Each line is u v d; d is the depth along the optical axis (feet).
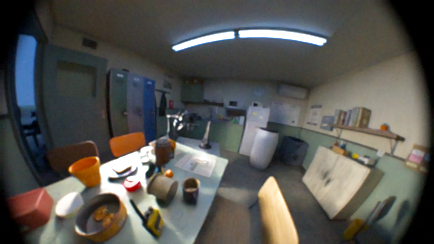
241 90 8.189
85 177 0.584
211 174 1.722
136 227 0.539
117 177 1.064
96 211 0.431
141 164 1.589
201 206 1.011
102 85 2.705
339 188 1.569
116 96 3.228
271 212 0.936
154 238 0.505
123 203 0.686
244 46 3.573
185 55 4.990
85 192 0.548
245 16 1.900
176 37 3.255
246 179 4.470
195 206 0.998
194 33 3.036
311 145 4.929
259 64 4.932
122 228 0.461
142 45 3.475
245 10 1.664
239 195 3.391
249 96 8.017
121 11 1.180
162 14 1.848
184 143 4.124
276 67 4.675
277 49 3.107
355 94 1.686
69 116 1.554
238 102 7.410
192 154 2.416
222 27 2.597
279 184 4.000
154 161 1.805
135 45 3.329
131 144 2.482
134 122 4.540
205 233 1.121
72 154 0.916
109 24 1.450
